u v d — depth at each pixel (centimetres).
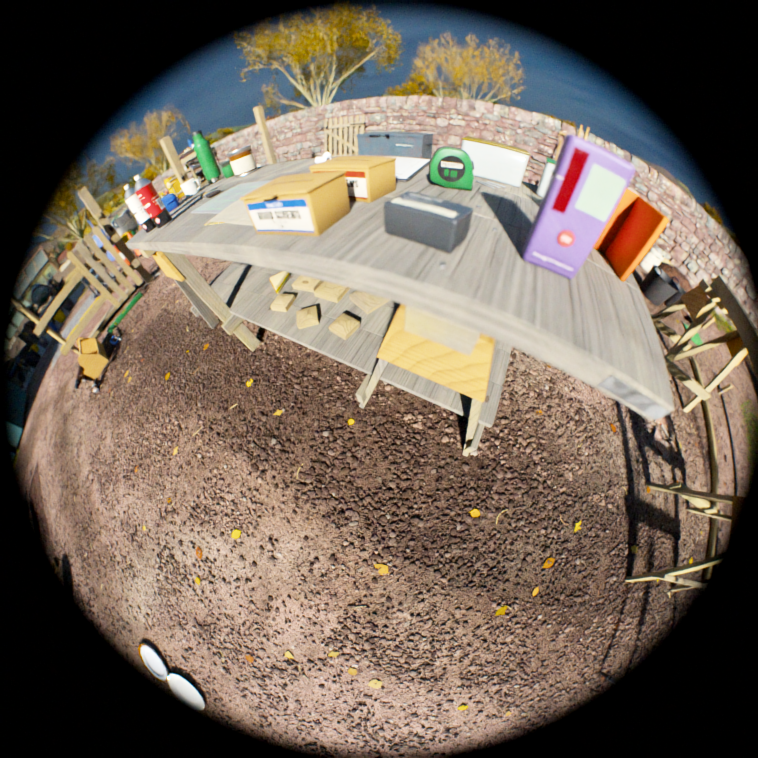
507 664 40.0
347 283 25.2
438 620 54.5
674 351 69.7
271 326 85.0
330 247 24.2
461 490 77.8
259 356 109.7
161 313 139.0
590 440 81.7
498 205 31.5
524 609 52.2
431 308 22.5
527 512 71.2
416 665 44.8
